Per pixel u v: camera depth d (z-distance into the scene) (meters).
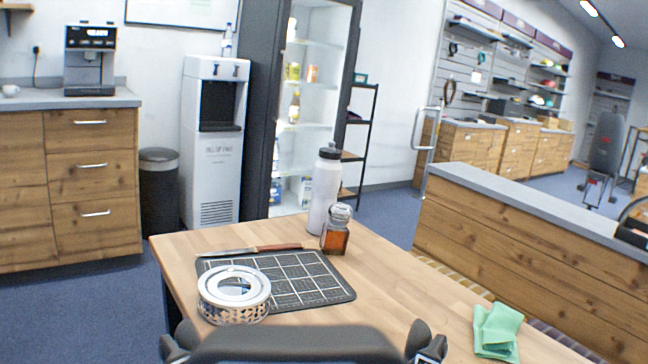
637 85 6.607
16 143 1.314
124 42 1.965
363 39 3.081
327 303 0.705
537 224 1.182
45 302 1.447
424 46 3.569
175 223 2.270
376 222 3.041
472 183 1.361
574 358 0.611
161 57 2.141
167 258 0.759
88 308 1.500
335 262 0.866
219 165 2.258
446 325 0.688
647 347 0.892
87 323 1.410
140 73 2.091
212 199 2.300
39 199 1.447
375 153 3.624
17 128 1.299
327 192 0.945
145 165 2.035
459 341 0.645
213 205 2.317
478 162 4.117
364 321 0.672
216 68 2.025
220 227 0.941
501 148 4.380
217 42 2.337
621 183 6.631
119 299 1.618
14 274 1.486
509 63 4.637
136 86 2.102
